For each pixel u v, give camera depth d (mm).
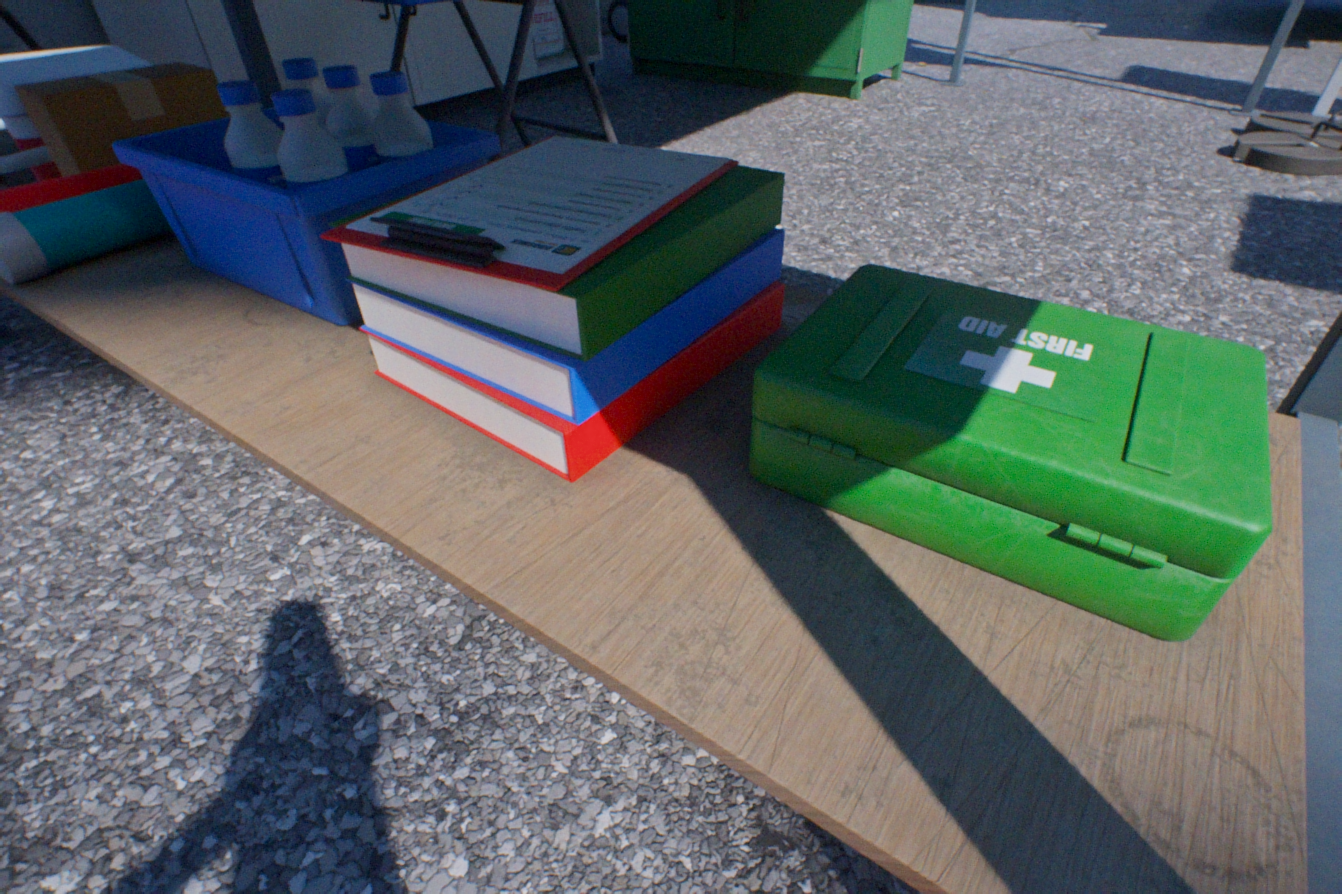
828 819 342
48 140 1041
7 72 1214
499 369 543
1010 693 390
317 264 693
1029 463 399
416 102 2175
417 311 571
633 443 577
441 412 617
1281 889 311
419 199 601
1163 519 373
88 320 769
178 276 859
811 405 463
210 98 1112
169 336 737
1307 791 362
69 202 863
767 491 527
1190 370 465
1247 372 462
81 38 1949
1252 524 353
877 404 440
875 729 374
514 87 1331
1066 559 418
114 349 717
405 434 592
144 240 941
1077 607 436
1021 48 3177
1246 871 317
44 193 916
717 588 453
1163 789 346
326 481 545
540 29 2636
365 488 538
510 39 2377
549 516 509
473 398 577
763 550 479
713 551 479
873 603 441
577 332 481
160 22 1739
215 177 690
